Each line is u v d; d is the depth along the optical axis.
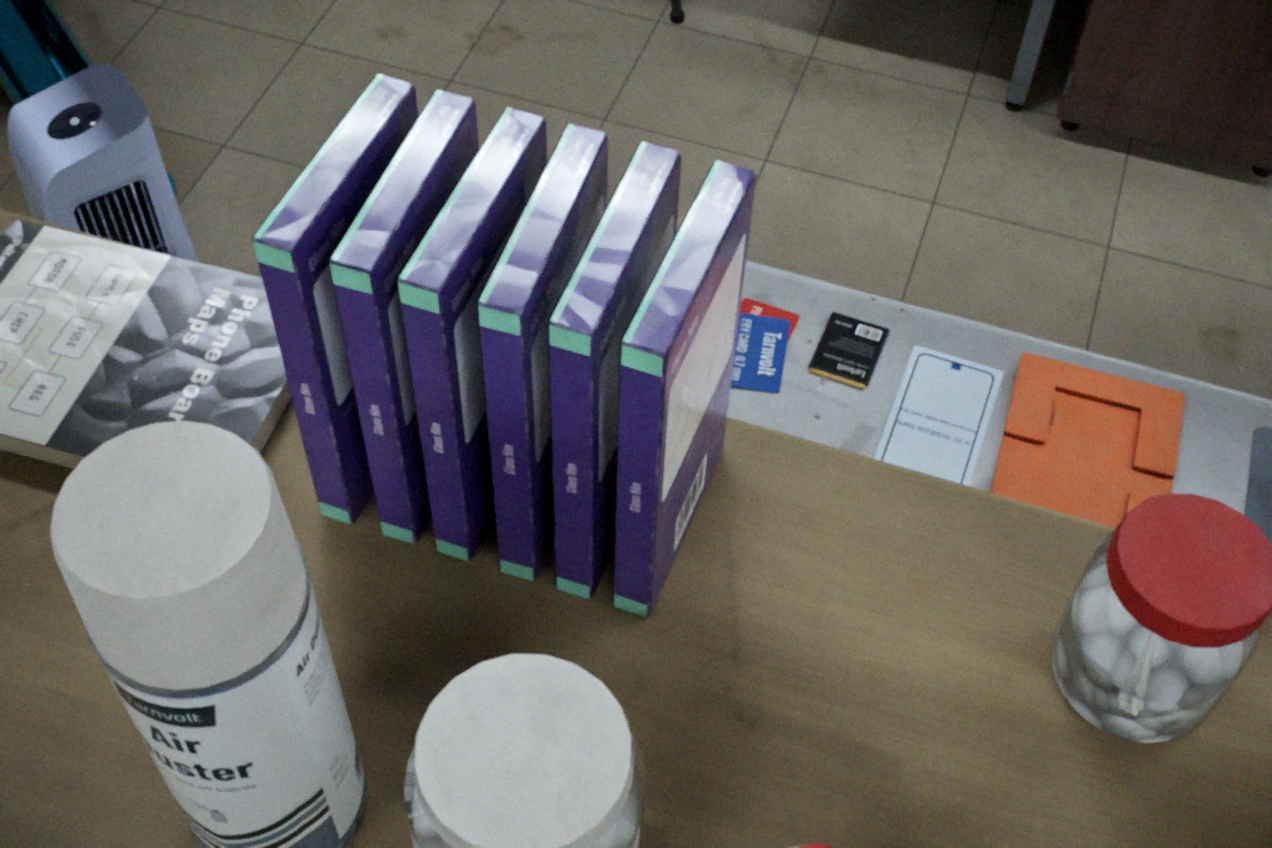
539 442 0.570
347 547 0.640
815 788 0.578
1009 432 1.244
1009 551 0.647
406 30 2.816
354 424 0.612
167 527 0.405
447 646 0.612
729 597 0.629
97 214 1.509
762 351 1.301
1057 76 2.780
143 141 1.444
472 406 0.573
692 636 0.617
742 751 0.586
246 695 0.440
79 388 0.671
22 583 0.625
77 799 0.568
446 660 0.608
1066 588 0.636
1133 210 2.567
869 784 0.579
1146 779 0.583
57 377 0.674
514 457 0.563
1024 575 0.639
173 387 0.672
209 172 2.569
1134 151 2.659
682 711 0.596
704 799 0.574
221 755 0.462
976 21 2.875
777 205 2.553
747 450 0.676
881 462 0.674
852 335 1.312
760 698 0.601
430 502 0.609
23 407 0.663
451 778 0.468
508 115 0.556
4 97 2.673
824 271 2.461
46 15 2.581
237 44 2.779
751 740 0.589
